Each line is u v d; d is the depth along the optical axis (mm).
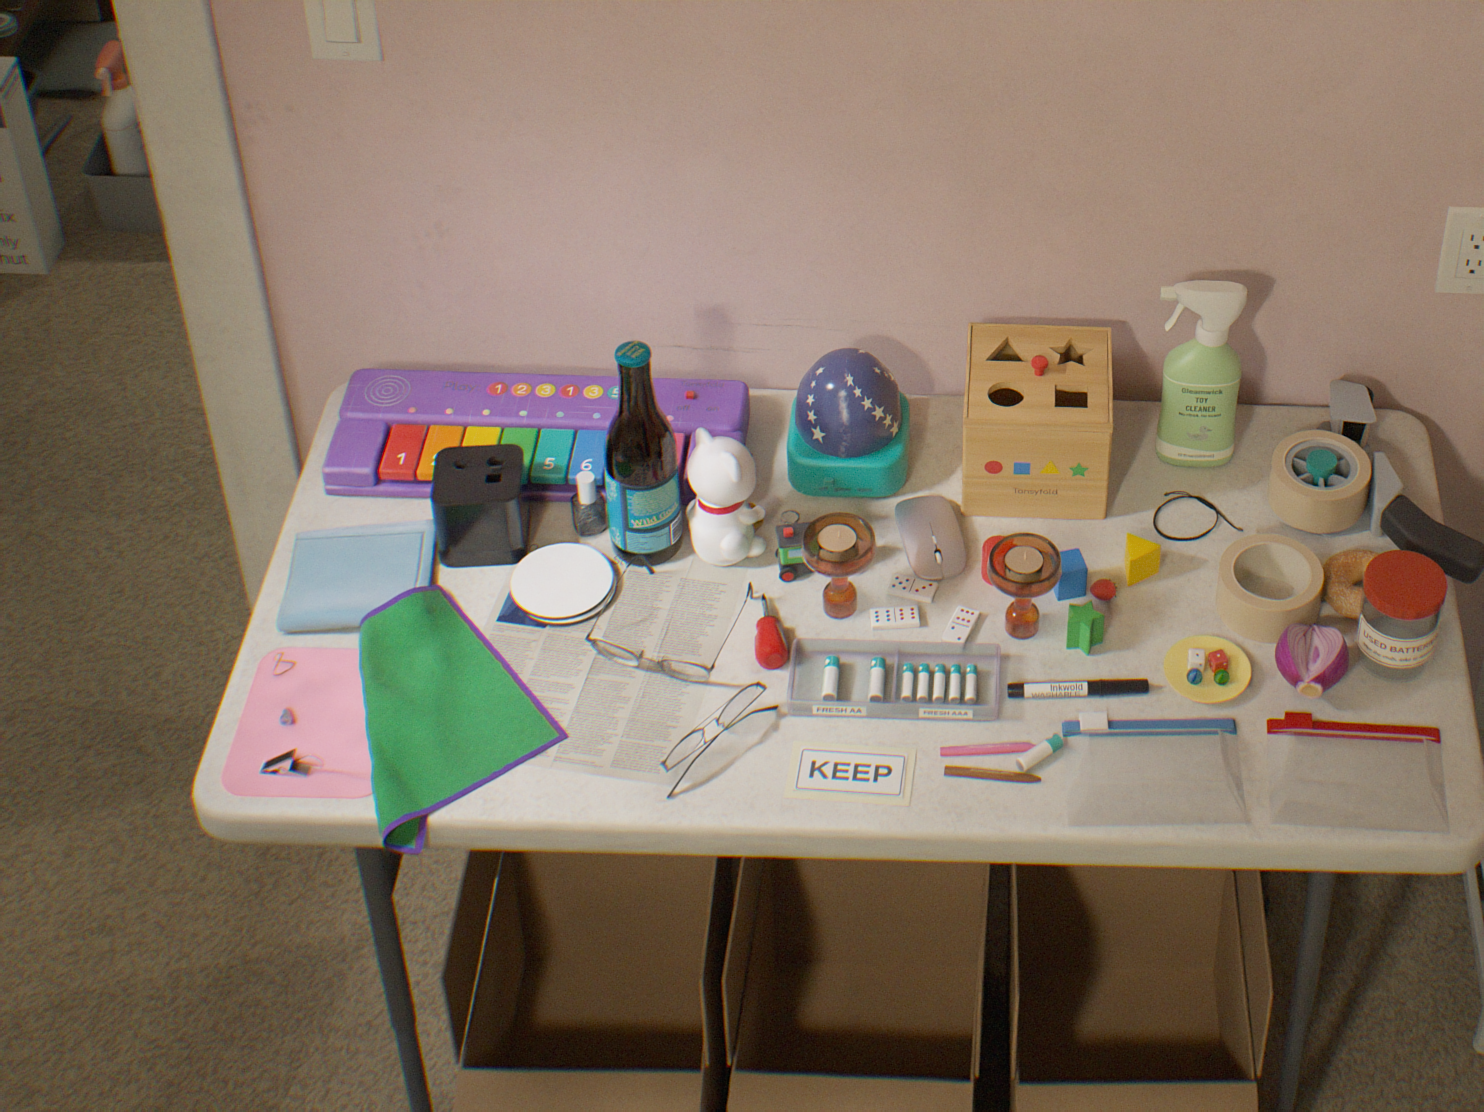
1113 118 2506
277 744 2282
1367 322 2673
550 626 2413
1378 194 2567
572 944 2953
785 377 2716
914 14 2428
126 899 3010
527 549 2486
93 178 3928
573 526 2521
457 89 2479
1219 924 2943
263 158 2529
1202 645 2425
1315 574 2453
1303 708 2378
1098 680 2377
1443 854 2264
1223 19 2434
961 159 2536
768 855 2259
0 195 3819
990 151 2530
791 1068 2864
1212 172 2548
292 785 2246
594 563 2465
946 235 2596
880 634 2426
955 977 2971
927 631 2432
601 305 2651
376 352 2690
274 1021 2889
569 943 2951
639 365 2346
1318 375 2719
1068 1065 2885
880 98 2489
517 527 2449
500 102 2489
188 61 2439
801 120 2505
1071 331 2593
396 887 3043
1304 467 2577
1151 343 2689
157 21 2414
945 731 2334
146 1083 2818
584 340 2681
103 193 3949
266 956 2957
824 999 2939
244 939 2974
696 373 2711
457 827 2231
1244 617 2429
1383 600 2351
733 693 2358
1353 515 2555
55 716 3225
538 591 2432
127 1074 2826
